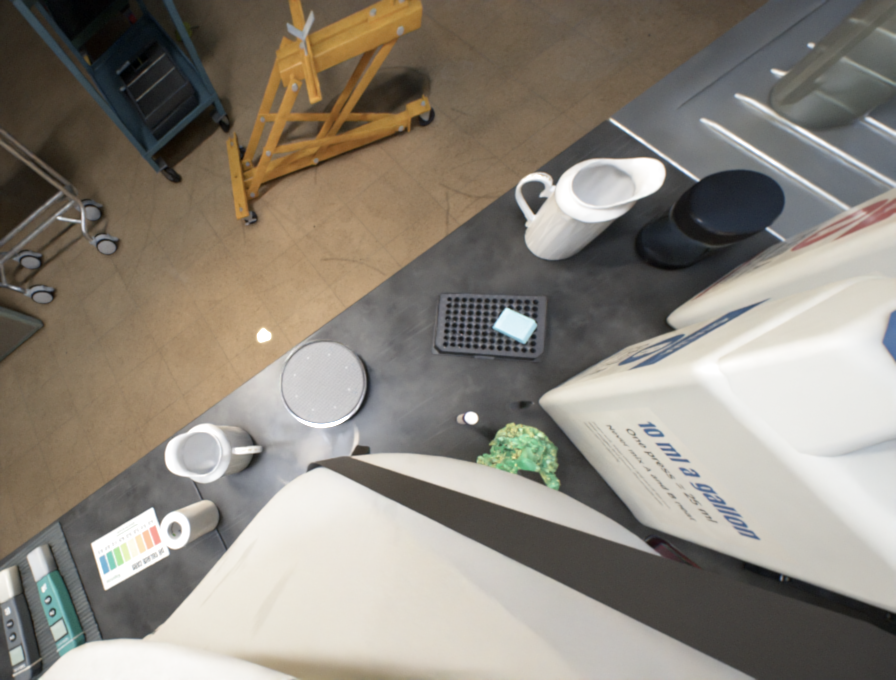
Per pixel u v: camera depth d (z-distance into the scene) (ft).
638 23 4.167
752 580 0.986
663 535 1.058
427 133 4.696
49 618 1.543
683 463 0.739
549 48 4.425
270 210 5.201
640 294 1.188
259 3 6.054
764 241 1.117
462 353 1.286
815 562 0.606
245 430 1.515
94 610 1.568
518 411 1.229
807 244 0.810
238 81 5.862
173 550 1.510
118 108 5.628
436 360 1.340
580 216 1.044
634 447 0.854
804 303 0.578
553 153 4.176
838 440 0.500
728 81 1.245
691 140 1.227
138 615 1.502
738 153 1.197
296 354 1.392
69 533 1.682
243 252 5.204
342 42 3.465
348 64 5.276
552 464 1.067
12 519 5.548
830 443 0.508
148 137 5.304
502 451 1.114
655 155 1.251
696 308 1.024
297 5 3.693
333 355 1.347
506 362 1.268
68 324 5.973
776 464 0.567
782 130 1.173
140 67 5.171
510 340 1.237
